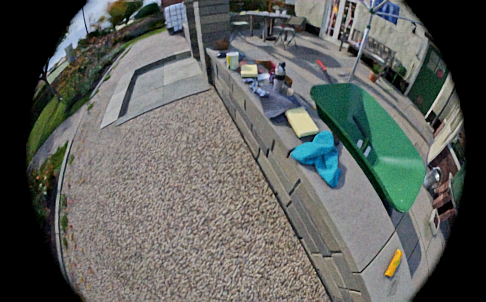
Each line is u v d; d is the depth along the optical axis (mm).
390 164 726
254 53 2456
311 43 3295
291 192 747
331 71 2226
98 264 544
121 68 2433
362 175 501
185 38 3288
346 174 506
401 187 514
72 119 1508
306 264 692
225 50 1159
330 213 430
